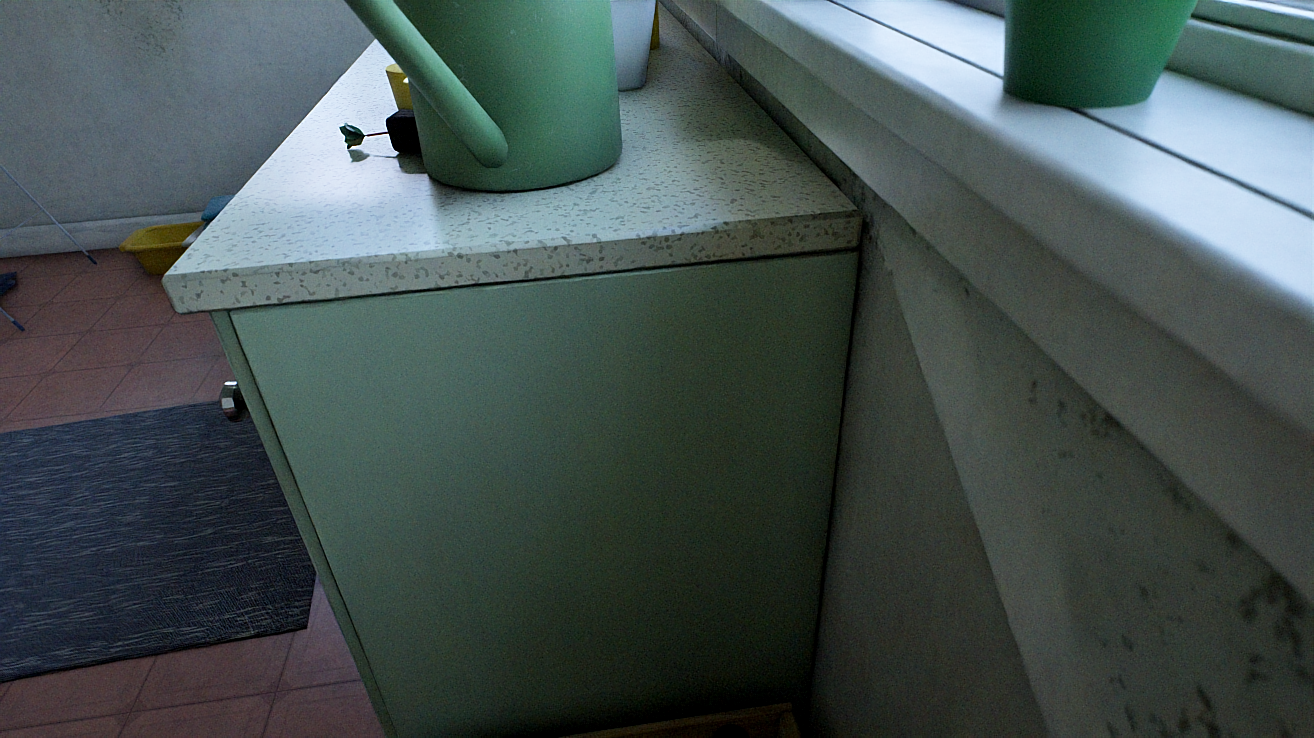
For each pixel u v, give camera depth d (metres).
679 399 0.606
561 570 0.693
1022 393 0.373
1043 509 0.366
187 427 1.643
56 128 2.297
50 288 2.261
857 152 0.502
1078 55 0.298
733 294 0.561
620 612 0.735
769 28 0.573
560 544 0.675
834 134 0.541
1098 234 0.240
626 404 0.602
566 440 0.614
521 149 0.579
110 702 1.103
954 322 0.433
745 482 0.665
